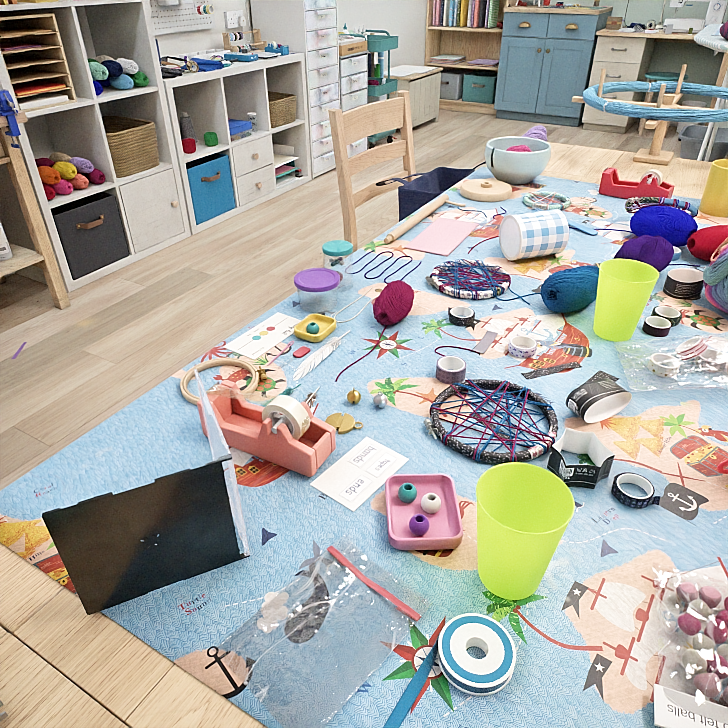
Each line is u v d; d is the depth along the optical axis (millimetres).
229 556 538
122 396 1995
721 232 1039
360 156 1821
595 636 482
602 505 598
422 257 1100
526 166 1389
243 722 431
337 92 3917
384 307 868
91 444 679
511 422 698
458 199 1365
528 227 1033
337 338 860
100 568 480
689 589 495
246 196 3450
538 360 815
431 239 1164
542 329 883
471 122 5324
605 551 551
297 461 626
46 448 1784
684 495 608
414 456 659
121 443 680
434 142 4751
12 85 2374
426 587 521
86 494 615
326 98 3833
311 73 3632
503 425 681
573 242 1153
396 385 769
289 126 3606
